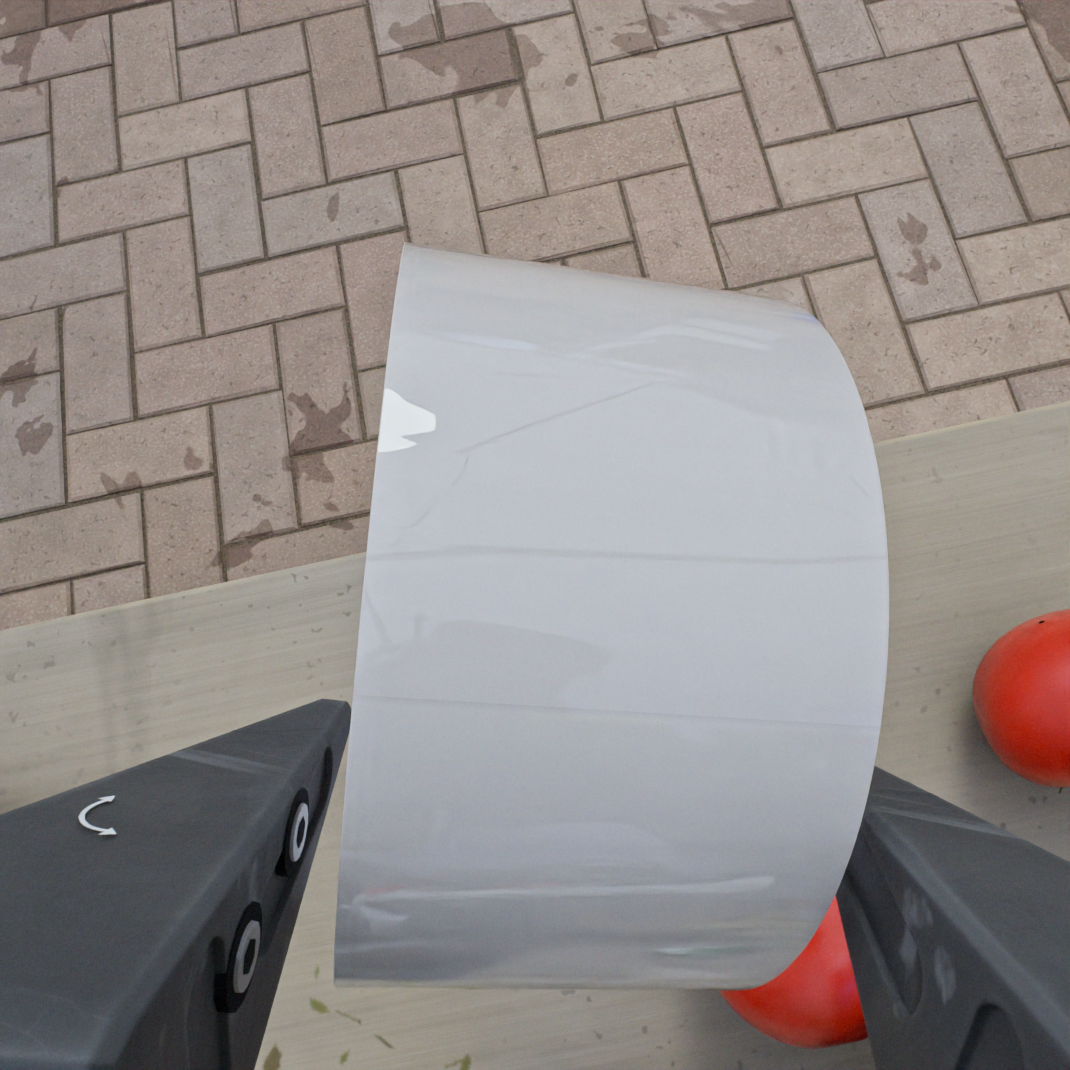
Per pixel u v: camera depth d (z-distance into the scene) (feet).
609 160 4.283
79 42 4.756
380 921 0.262
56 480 4.056
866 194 4.117
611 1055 0.841
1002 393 3.802
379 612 0.235
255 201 4.392
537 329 0.280
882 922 0.275
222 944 0.208
